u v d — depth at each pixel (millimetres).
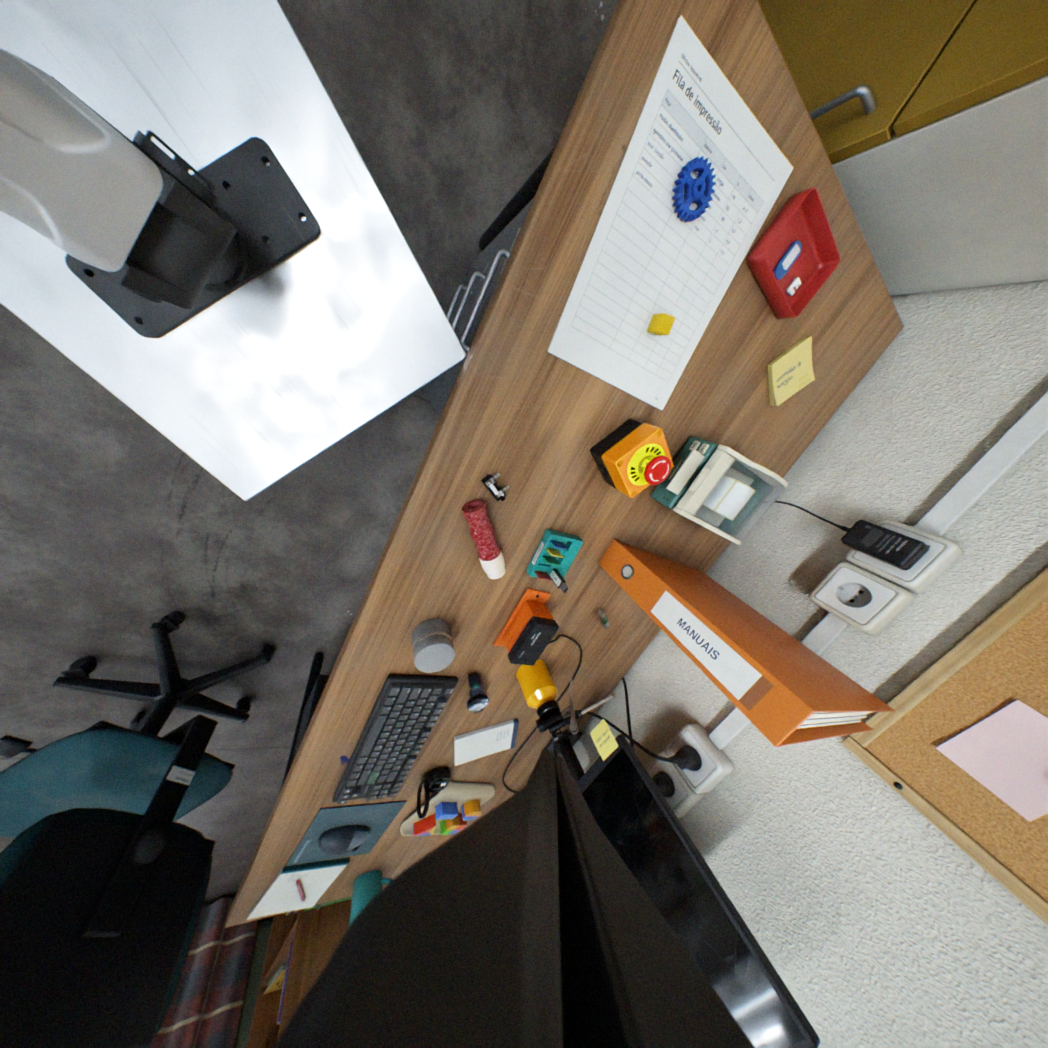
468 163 830
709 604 465
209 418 345
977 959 360
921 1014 377
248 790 1628
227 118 261
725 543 674
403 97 745
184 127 257
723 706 629
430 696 569
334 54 688
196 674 1246
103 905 611
